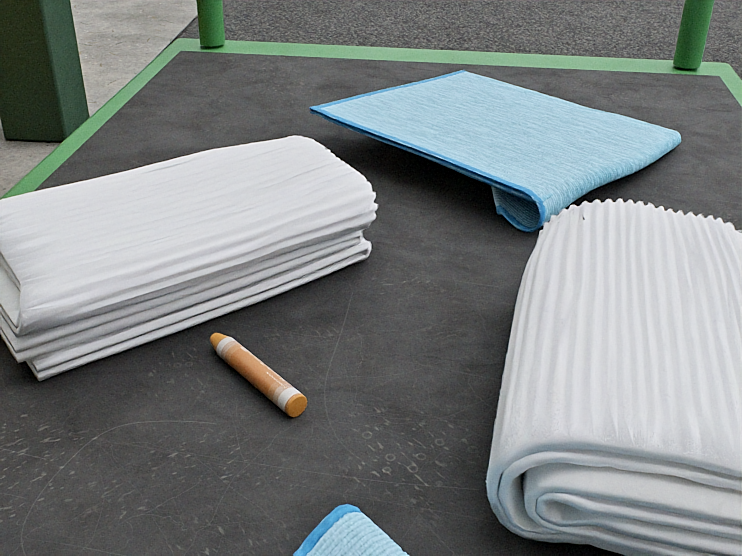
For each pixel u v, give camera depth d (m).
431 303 0.472
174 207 0.454
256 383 0.400
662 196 0.591
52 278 0.391
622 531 0.302
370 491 0.351
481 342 0.441
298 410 0.389
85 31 1.639
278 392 0.389
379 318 0.459
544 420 0.306
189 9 1.788
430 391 0.407
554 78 0.806
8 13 1.081
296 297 0.476
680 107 0.743
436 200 0.582
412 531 0.333
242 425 0.385
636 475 0.301
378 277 0.495
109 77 1.409
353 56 0.868
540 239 0.449
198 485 0.353
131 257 0.409
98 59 1.491
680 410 0.314
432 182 0.606
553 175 0.554
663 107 0.742
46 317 0.386
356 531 0.297
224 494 0.349
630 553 0.320
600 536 0.307
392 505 0.345
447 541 0.329
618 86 0.788
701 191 0.599
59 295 0.387
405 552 0.302
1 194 1.033
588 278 0.391
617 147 0.614
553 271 0.399
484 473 0.361
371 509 0.343
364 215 0.481
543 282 0.396
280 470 0.361
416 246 0.527
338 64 0.835
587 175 0.563
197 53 0.861
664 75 0.817
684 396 0.320
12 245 0.411
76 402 0.397
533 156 0.584
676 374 0.332
